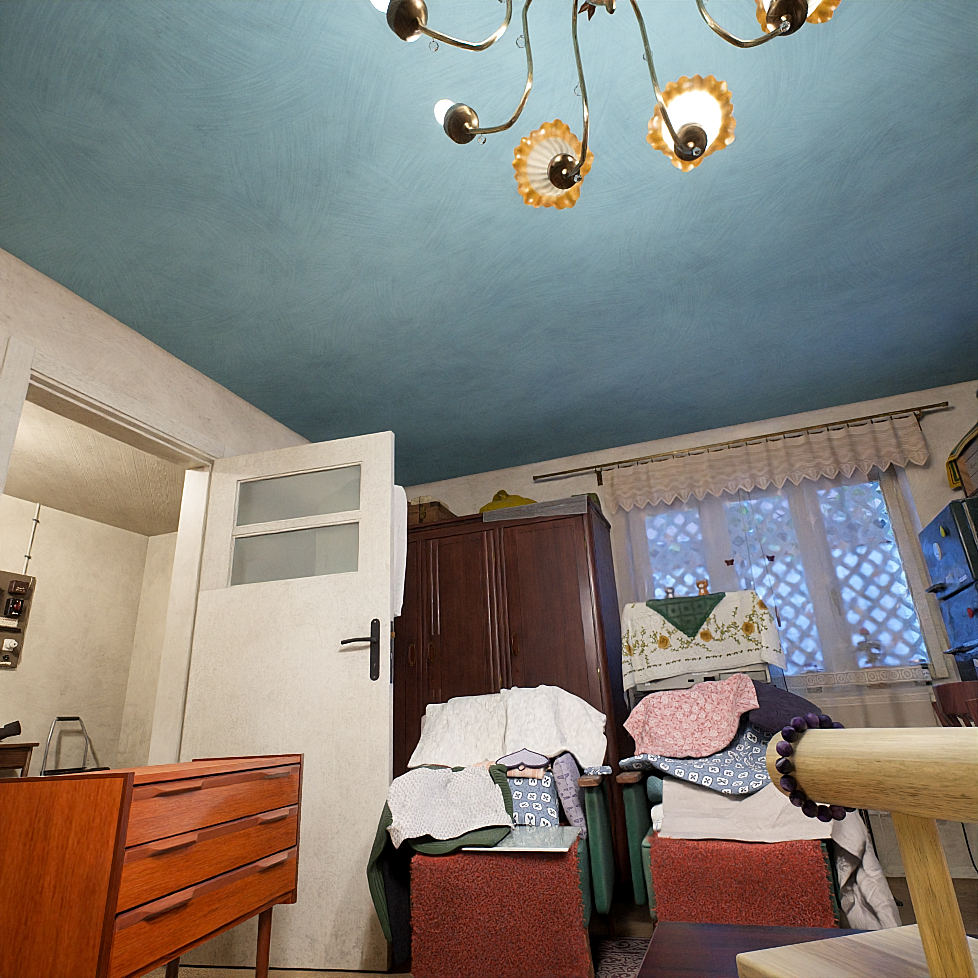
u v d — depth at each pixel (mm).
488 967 1732
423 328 2747
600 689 3066
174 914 1420
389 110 1774
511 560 3435
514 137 1877
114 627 4860
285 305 2552
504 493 4032
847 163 2030
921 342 3065
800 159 2006
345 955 2151
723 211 2197
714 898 1759
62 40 1554
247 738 2495
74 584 4617
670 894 1788
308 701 2484
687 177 2050
